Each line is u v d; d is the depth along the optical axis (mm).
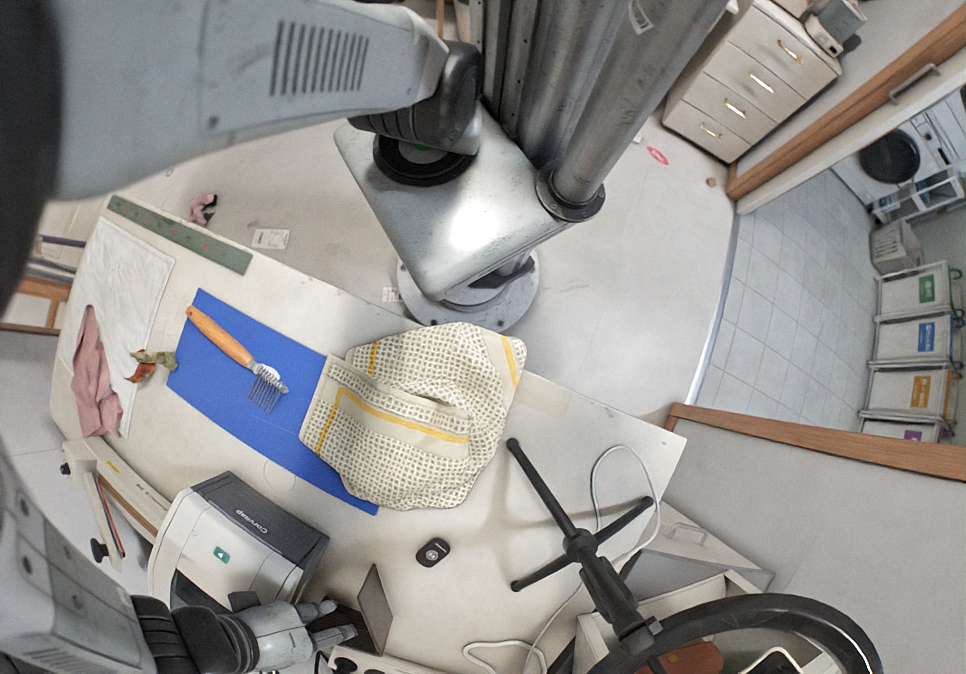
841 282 1203
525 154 431
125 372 454
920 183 735
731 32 631
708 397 1169
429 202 403
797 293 1200
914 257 964
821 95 605
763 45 593
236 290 464
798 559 392
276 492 439
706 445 886
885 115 364
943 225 691
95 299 467
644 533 538
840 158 611
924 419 697
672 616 175
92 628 52
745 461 696
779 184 923
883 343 1074
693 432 979
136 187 1279
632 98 199
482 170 406
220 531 314
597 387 1179
